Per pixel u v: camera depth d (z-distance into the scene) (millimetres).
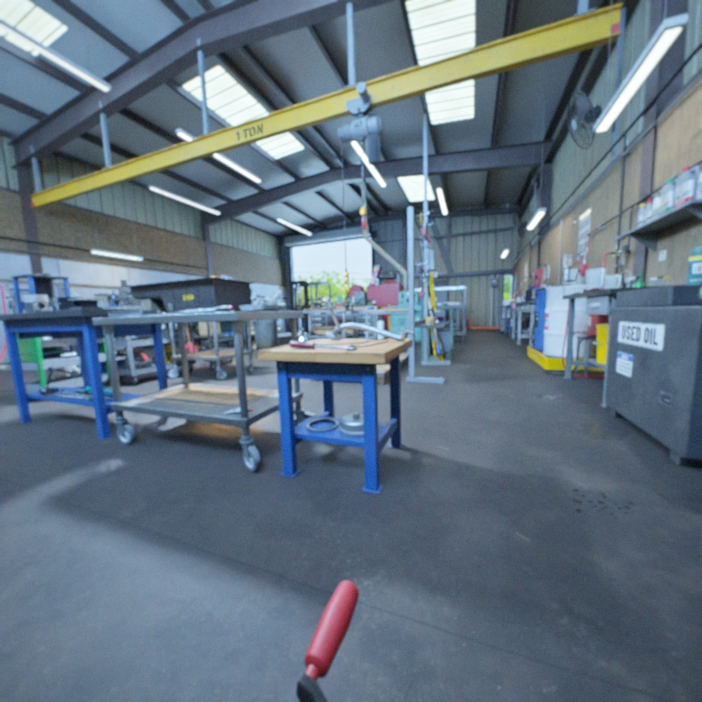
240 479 1438
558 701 579
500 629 719
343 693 606
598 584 826
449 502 1213
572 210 5012
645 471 1381
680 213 2162
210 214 10891
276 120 4126
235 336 1440
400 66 5302
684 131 2346
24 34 3584
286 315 1756
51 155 7032
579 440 1733
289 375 1392
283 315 1727
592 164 4744
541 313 4414
